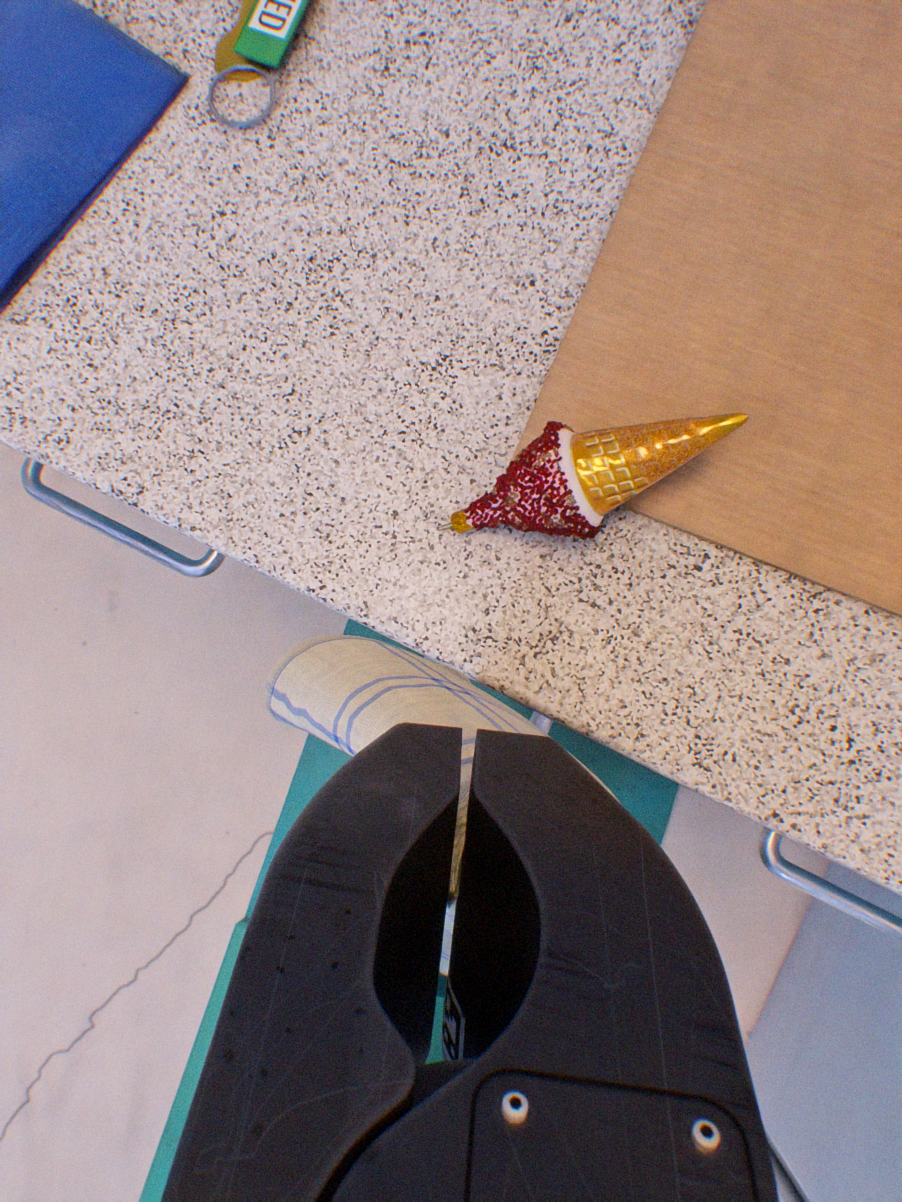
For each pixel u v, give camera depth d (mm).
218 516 382
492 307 384
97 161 399
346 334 387
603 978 114
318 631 1285
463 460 377
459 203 391
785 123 380
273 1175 91
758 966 1189
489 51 399
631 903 126
